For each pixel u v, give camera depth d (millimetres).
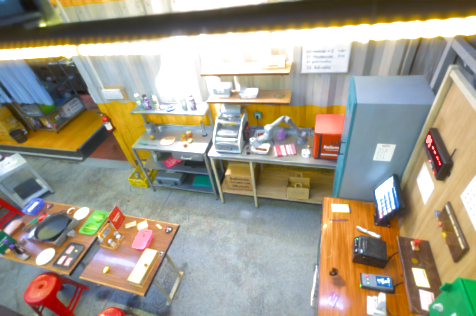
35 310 2544
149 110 3140
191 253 2995
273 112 2889
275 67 2336
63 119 5245
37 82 3774
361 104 1585
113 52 408
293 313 2385
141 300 2676
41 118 5039
